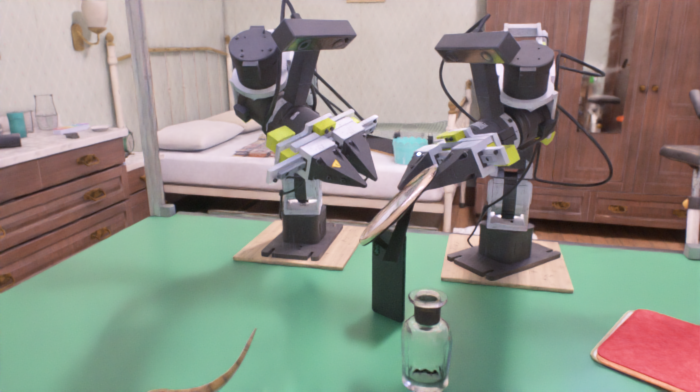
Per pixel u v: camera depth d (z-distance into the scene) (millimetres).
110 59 3015
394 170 2807
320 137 664
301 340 814
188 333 835
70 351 788
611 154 3299
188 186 3142
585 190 3399
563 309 904
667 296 948
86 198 2295
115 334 834
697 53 3035
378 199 2889
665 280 1011
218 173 3078
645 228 3703
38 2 2589
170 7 3619
